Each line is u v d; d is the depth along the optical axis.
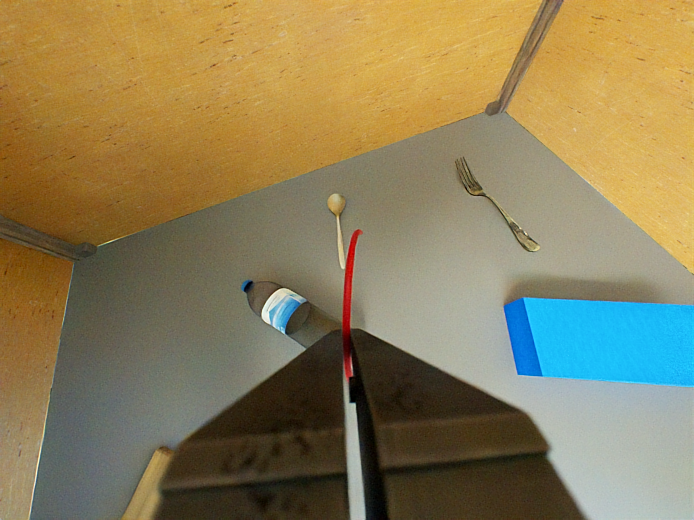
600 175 0.354
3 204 0.292
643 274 0.303
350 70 0.312
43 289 0.332
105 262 0.380
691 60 0.242
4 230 0.301
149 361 0.305
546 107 0.390
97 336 0.326
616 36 0.286
